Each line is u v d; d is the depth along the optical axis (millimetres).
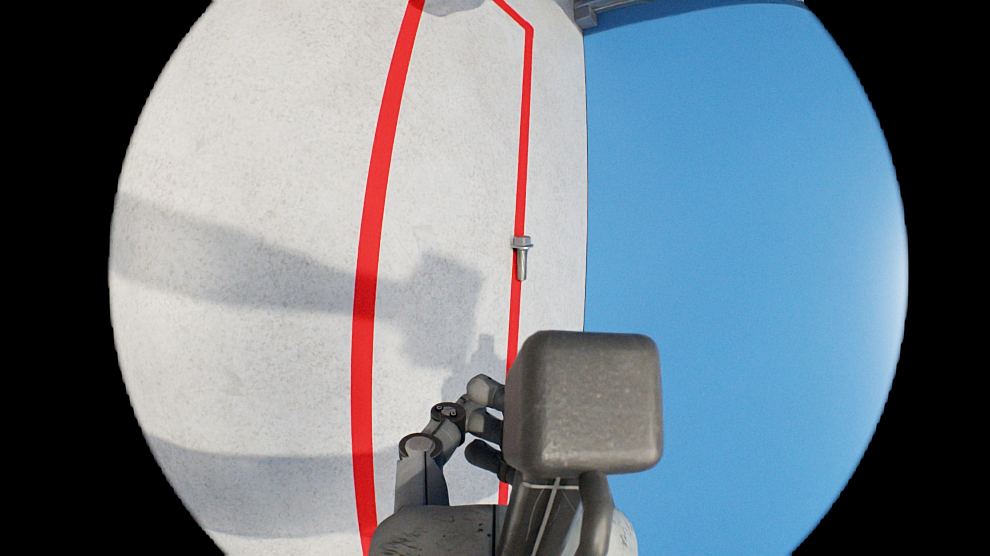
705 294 500
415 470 121
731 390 456
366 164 290
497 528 76
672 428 499
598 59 647
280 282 230
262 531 183
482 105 411
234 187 200
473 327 395
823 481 319
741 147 481
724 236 491
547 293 518
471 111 396
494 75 430
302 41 228
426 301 343
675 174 545
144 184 137
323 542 227
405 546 75
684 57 543
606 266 600
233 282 201
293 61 225
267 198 221
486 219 415
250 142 206
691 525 444
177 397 156
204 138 176
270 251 224
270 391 218
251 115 204
